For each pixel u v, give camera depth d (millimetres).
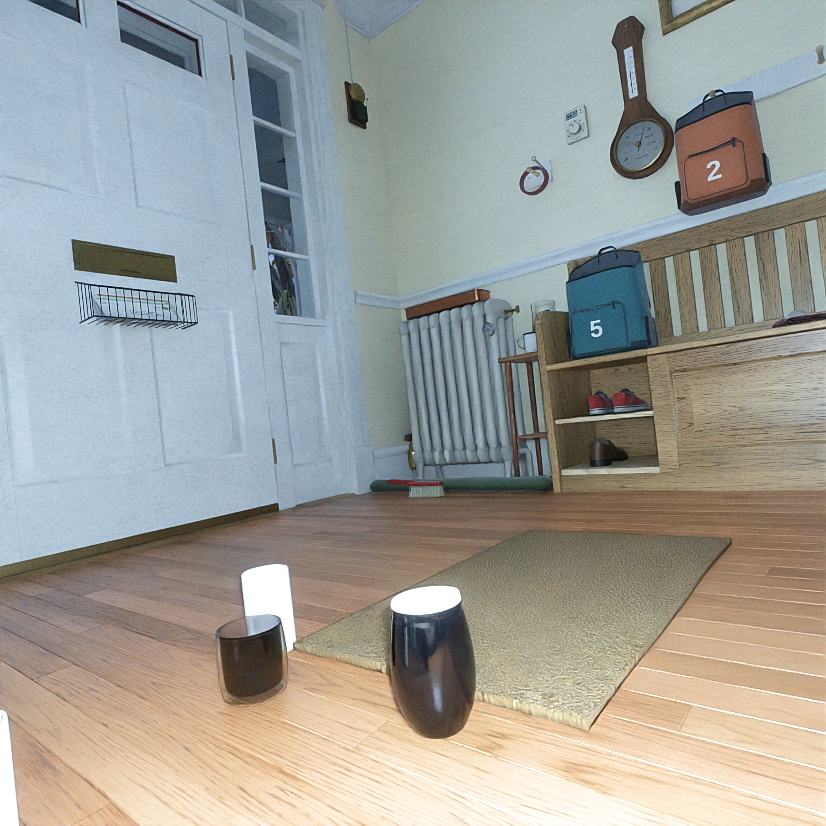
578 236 2345
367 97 2938
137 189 1947
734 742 497
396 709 619
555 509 1682
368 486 2628
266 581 804
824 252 1786
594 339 1946
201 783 524
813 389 1514
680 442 1740
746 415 1618
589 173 2299
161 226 1990
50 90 1751
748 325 1930
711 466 1682
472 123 2633
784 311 1907
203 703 684
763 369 1587
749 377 1608
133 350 1872
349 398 2595
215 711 661
